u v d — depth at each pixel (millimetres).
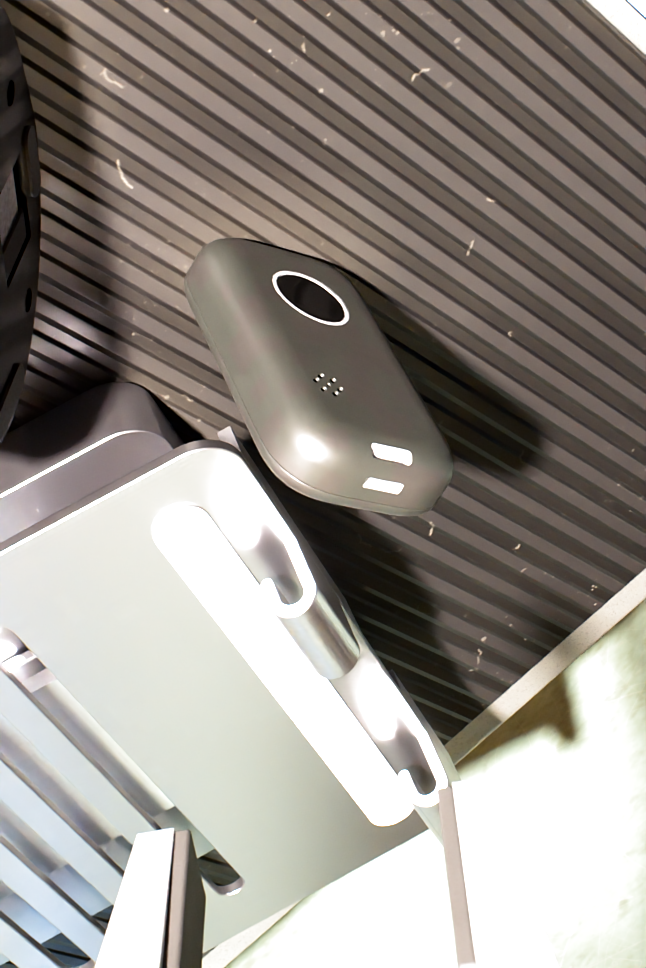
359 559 469
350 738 447
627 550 508
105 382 402
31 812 423
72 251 377
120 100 359
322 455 338
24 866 434
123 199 374
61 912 451
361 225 400
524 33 384
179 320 399
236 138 374
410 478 348
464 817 223
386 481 346
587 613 519
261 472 437
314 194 390
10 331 342
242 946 568
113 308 390
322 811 464
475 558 486
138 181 372
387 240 406
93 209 373
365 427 346
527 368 448
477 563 488
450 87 386
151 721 418
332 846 475
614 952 624
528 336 441
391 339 425
